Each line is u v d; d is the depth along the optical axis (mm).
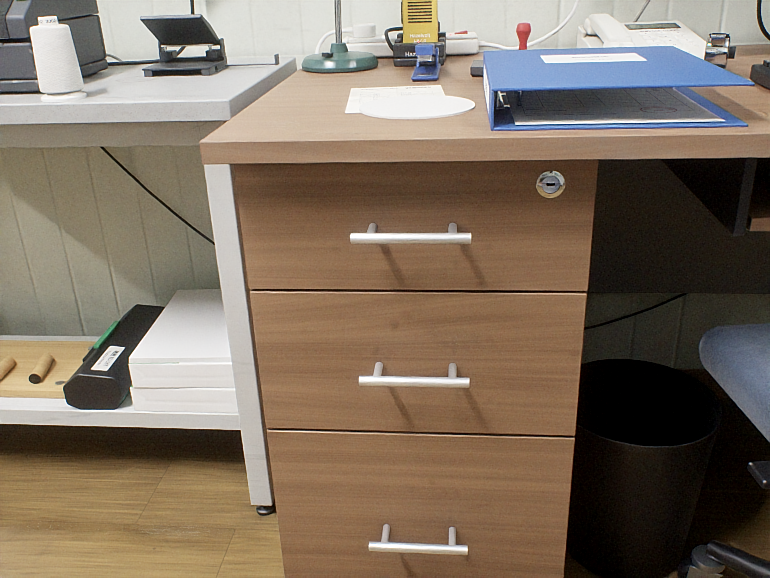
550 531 998
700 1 1330
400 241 801
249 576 1221
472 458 961
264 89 1191
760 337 926
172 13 1427
